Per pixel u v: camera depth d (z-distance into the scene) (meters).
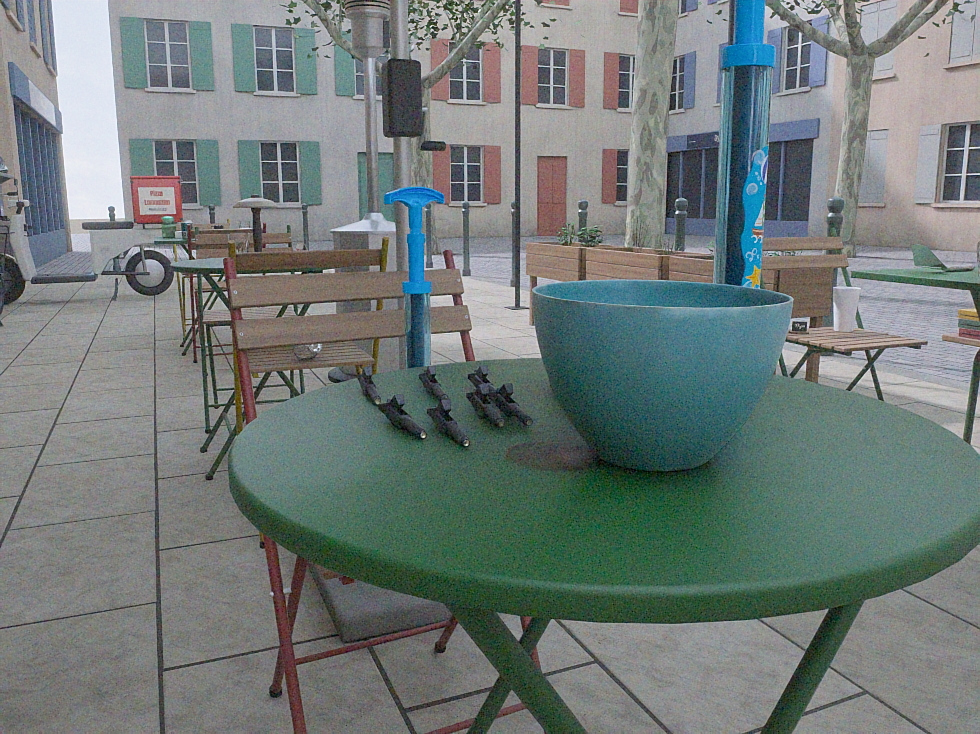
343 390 0.793
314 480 0.533
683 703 1.421
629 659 1.565
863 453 0.584
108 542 2.117
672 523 0.458
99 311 6.923
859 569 0.399
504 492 0.509
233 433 2.611
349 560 0.430
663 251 4.841
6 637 1.637
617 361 0.492
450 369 0.893
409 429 0.637
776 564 0.404
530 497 0.501
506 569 0.401
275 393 3.829
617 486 0.519
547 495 0.504
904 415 0.689
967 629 1.650
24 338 5.492
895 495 0.498
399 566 0.413
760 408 0.716
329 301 1.302
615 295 0.647
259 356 2.289
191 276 4.235
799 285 3.568
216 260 2.757
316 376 4.212
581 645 1.621
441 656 1.582
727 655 1.573
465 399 0.755
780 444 0.608
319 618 1.729
